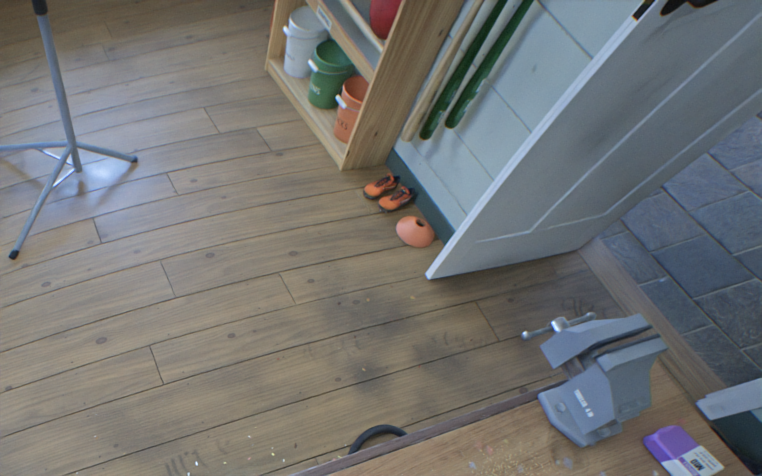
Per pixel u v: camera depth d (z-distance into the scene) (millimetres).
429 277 1804
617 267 1841
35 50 2382
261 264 1853
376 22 1521
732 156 2009
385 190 1943
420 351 1728
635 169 1444
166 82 2251
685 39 1041
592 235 1779
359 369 1708
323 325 1764
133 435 1651
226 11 2453
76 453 1637
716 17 1020
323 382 1694
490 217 1468
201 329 1767
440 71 1495
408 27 1432
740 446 1575
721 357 1705
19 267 1881
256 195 1973
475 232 1540
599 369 605
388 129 1831
